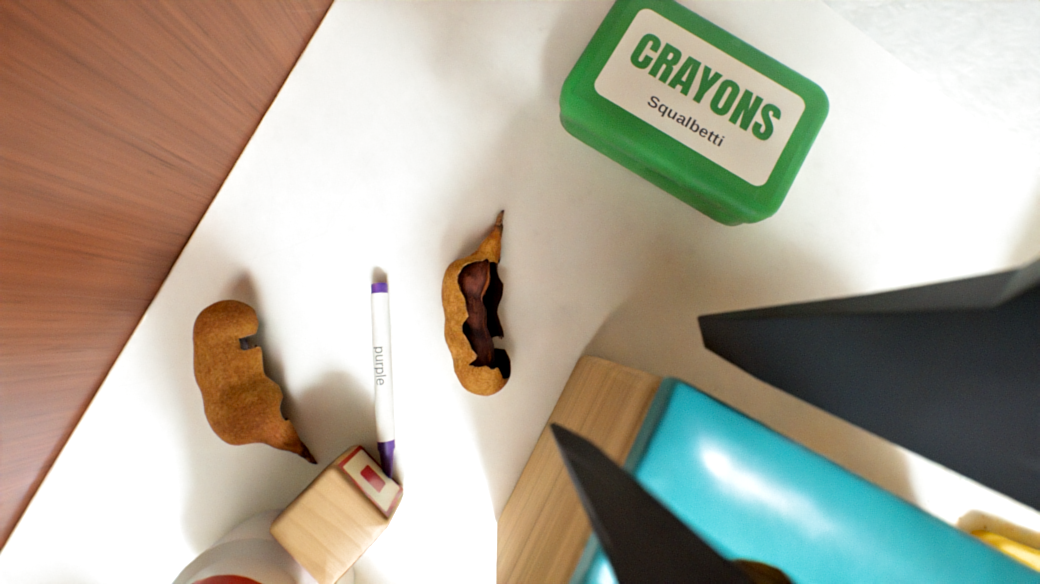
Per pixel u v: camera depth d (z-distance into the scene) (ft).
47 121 0.438
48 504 0.614
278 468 0.638
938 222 0.755
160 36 0.505
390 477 0.630
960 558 0.310
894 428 0.289
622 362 0.689
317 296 0.676
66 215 0.494
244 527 0.572
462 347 0.604
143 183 0.567
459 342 0.604
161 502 0.623
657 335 0.698
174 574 0.611
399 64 0.737
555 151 0.731
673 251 0.719
